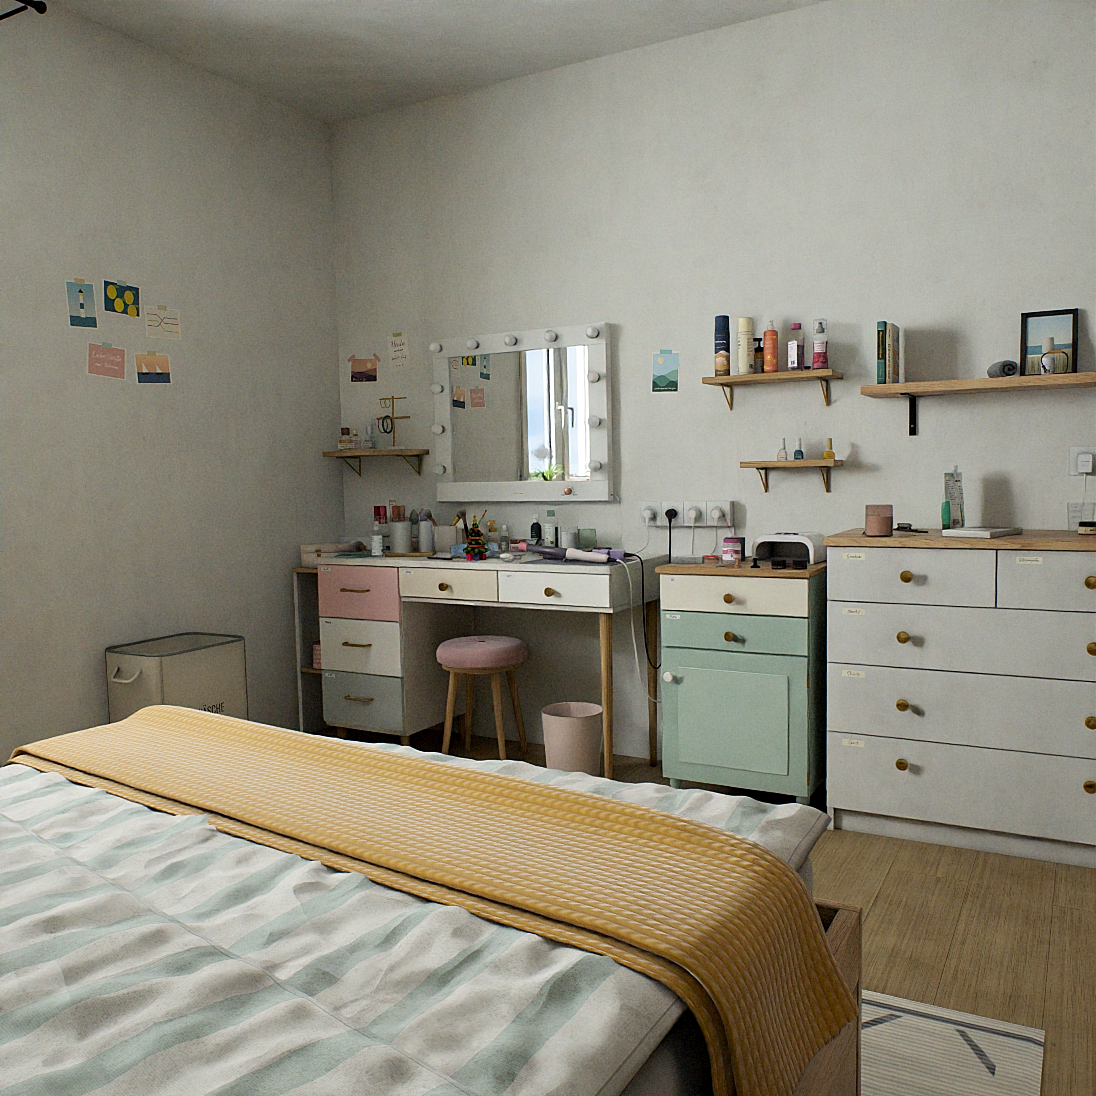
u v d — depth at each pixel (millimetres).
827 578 2765
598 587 3061
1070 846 2547
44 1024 801
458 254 3806
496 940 1026
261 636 3779
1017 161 2845
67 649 3057
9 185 2862
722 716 2954
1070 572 2466
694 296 3355
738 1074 923
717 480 3366
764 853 1189
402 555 3552
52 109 2975
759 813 1392
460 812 1364
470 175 3752
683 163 3337
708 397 3359
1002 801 2585
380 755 1571
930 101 2946
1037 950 2108
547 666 3755
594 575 3065
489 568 3244
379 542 3531
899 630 2680
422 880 1165
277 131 3799
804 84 3121
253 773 1559
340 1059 749
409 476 4004
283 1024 804
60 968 892
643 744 3582
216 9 3035
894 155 3007
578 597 3098
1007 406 2909
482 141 3715
